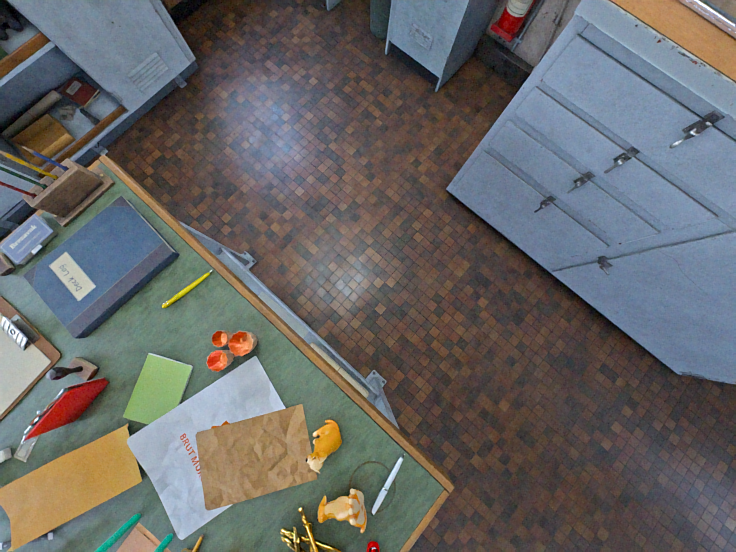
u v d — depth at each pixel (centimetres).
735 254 76.0
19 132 145.6
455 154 159.4
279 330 56.8
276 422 53.3
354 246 148.9
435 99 165.7
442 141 160.8
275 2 177.0
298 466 52.0
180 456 52.2
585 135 79.7
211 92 164.7
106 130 148.1
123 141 158.3
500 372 138.2
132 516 50.4
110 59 128.5
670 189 75.3
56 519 46.0
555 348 140.7
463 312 143.3
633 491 129.5
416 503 51.4
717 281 85.0
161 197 152.5
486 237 150.7
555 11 133.5
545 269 148.0
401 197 154.3
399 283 145.6
